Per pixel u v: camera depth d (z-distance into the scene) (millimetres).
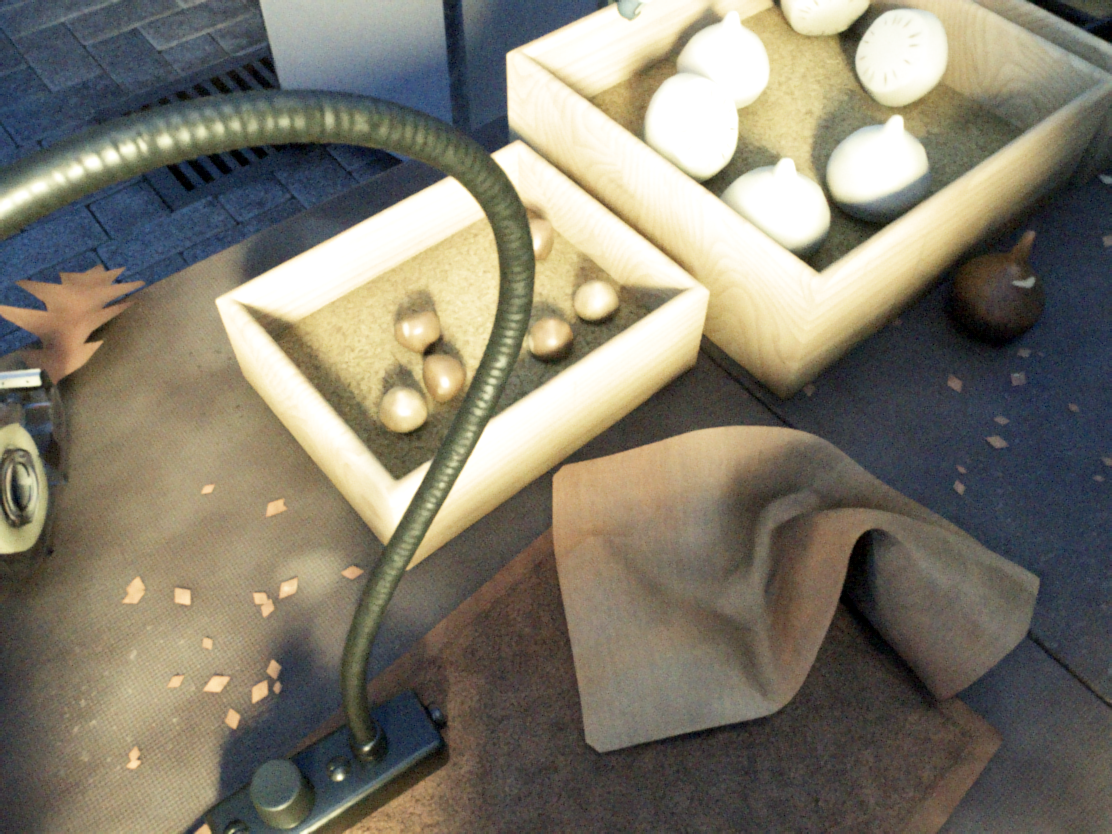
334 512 471
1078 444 502
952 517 475
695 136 529
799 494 462
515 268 225
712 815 387
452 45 1390
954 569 383
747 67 576
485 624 434
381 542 462
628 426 504
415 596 446
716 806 389
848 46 650
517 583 446
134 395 512
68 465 485
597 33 583
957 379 525
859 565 413
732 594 442
